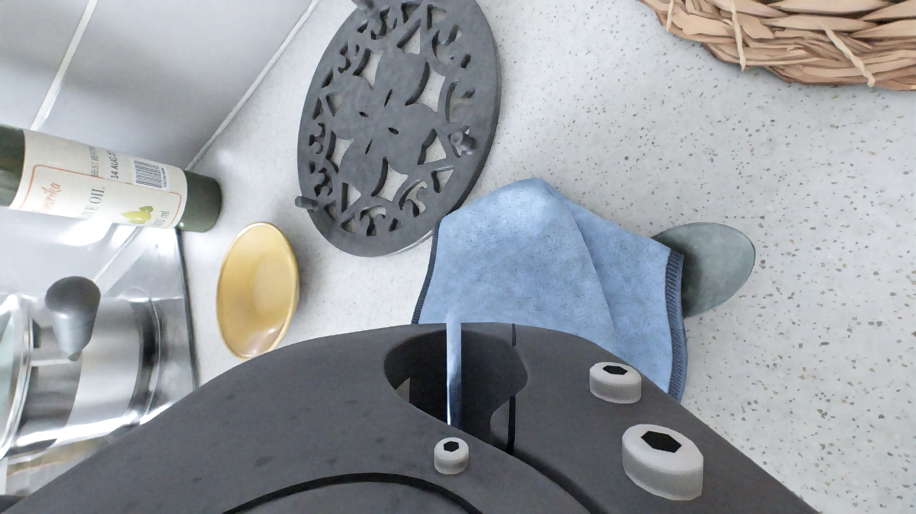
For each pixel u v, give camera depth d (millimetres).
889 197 135
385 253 254
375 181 265
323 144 315
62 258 512
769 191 151
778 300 146
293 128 341
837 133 143
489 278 175
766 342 147
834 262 140
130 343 424
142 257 481
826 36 143
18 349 367
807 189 145
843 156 141
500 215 195
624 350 169
